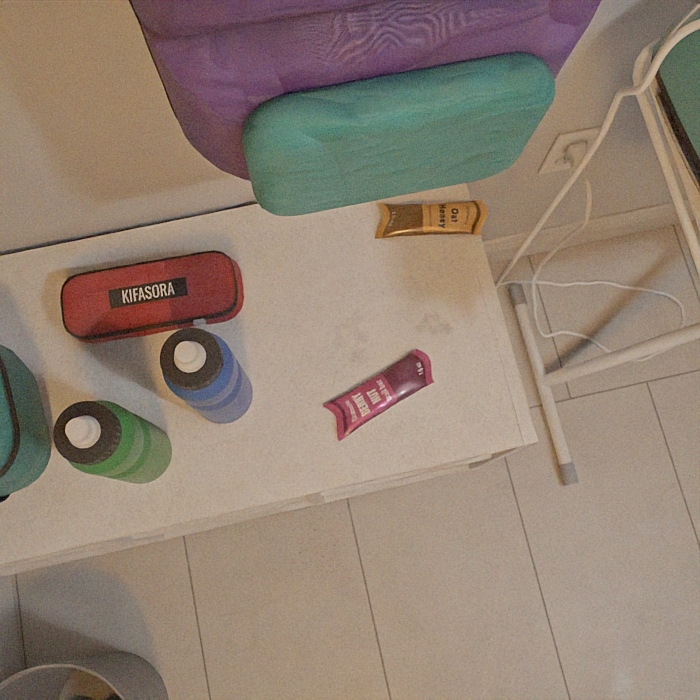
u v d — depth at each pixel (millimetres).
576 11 465
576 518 1368
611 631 1322
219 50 440
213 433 920
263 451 915
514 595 1335
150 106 757
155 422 922
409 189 577
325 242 981
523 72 462
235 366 775
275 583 1336
